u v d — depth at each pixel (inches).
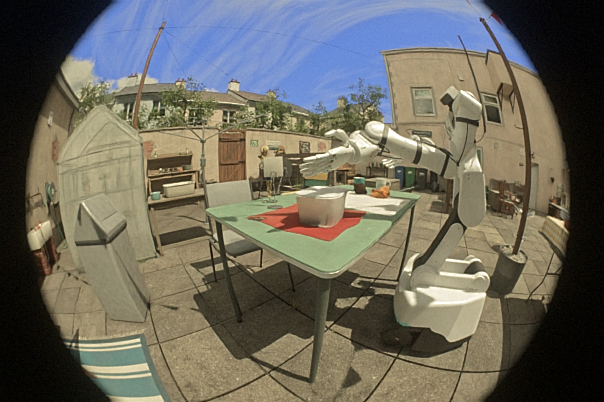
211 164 189.85
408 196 42.90
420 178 255.65
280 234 20.82
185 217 122.91
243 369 23.62
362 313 40.09
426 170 244.94
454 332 18.42
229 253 38.44
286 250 16.96
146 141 130.75
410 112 259.83
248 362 25.68
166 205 65.47
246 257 71.74
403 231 94.11
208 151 184.44
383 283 51.78
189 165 156.62
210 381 18.55
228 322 36.85
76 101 41.42
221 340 30.56
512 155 125.31
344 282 54.94
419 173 255.14
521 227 23.08
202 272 57.86
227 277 34.28
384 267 61.19
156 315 31.98
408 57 222.98
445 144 227.18
